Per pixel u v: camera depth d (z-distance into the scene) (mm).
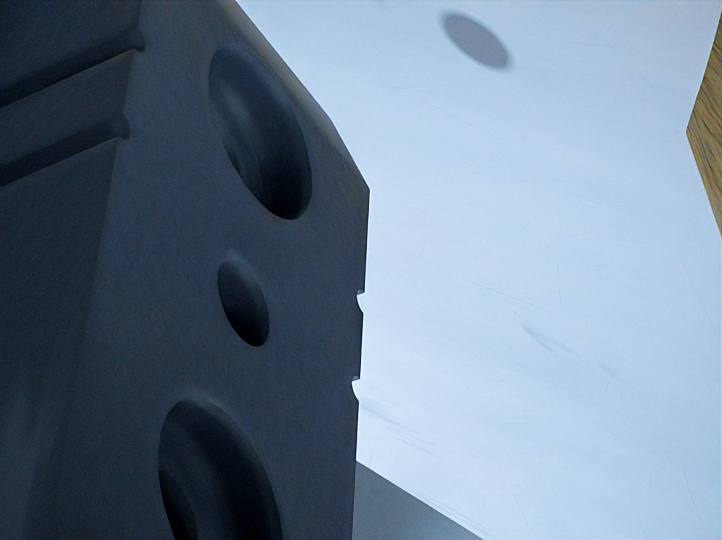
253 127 76
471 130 220
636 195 209
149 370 60
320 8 219
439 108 221
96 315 59
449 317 274
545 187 221
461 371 289
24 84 69
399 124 231
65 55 68
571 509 311
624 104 194
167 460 63
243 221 69
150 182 64
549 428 286
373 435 346
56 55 69
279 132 76
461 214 242
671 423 255
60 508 54
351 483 69
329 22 220
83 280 60
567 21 188
